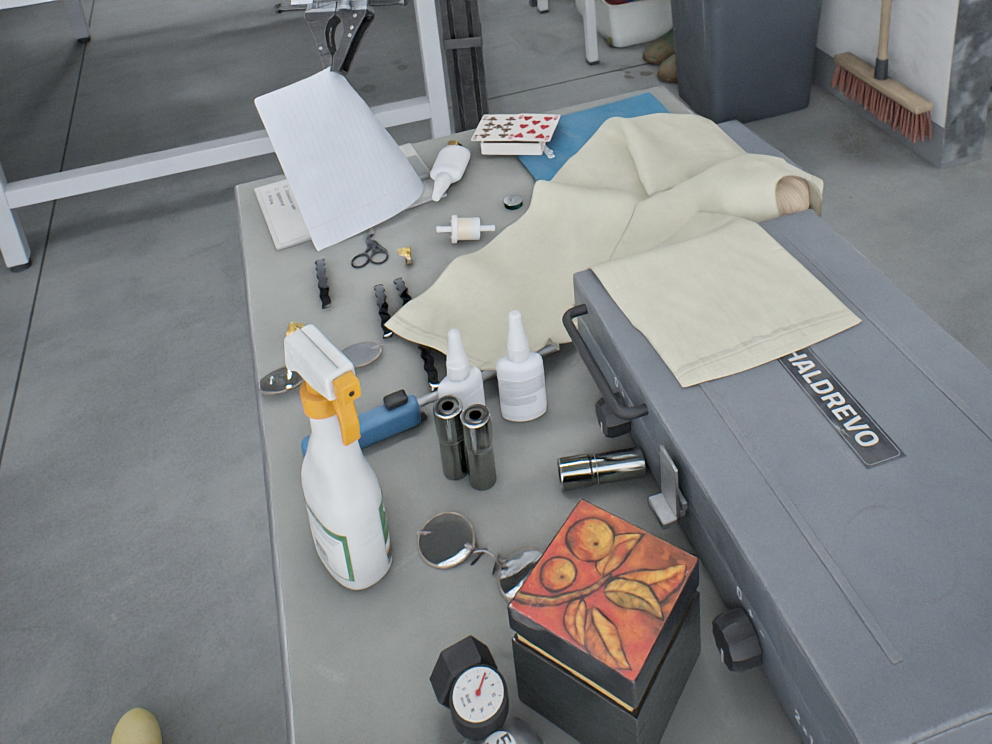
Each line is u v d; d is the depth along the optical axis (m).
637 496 0.878
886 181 2.516
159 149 2.971
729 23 2.658
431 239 1.247
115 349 2.173
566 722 0.705
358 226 1.265
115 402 2.027
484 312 1.104
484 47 3.453
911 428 0.800
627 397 0.912
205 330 2.202
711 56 2.711
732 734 0.703
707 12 2.659
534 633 0.686
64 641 1.581
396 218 1.296
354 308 1.139
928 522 0.724
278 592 0.827
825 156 2.641
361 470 0.794
